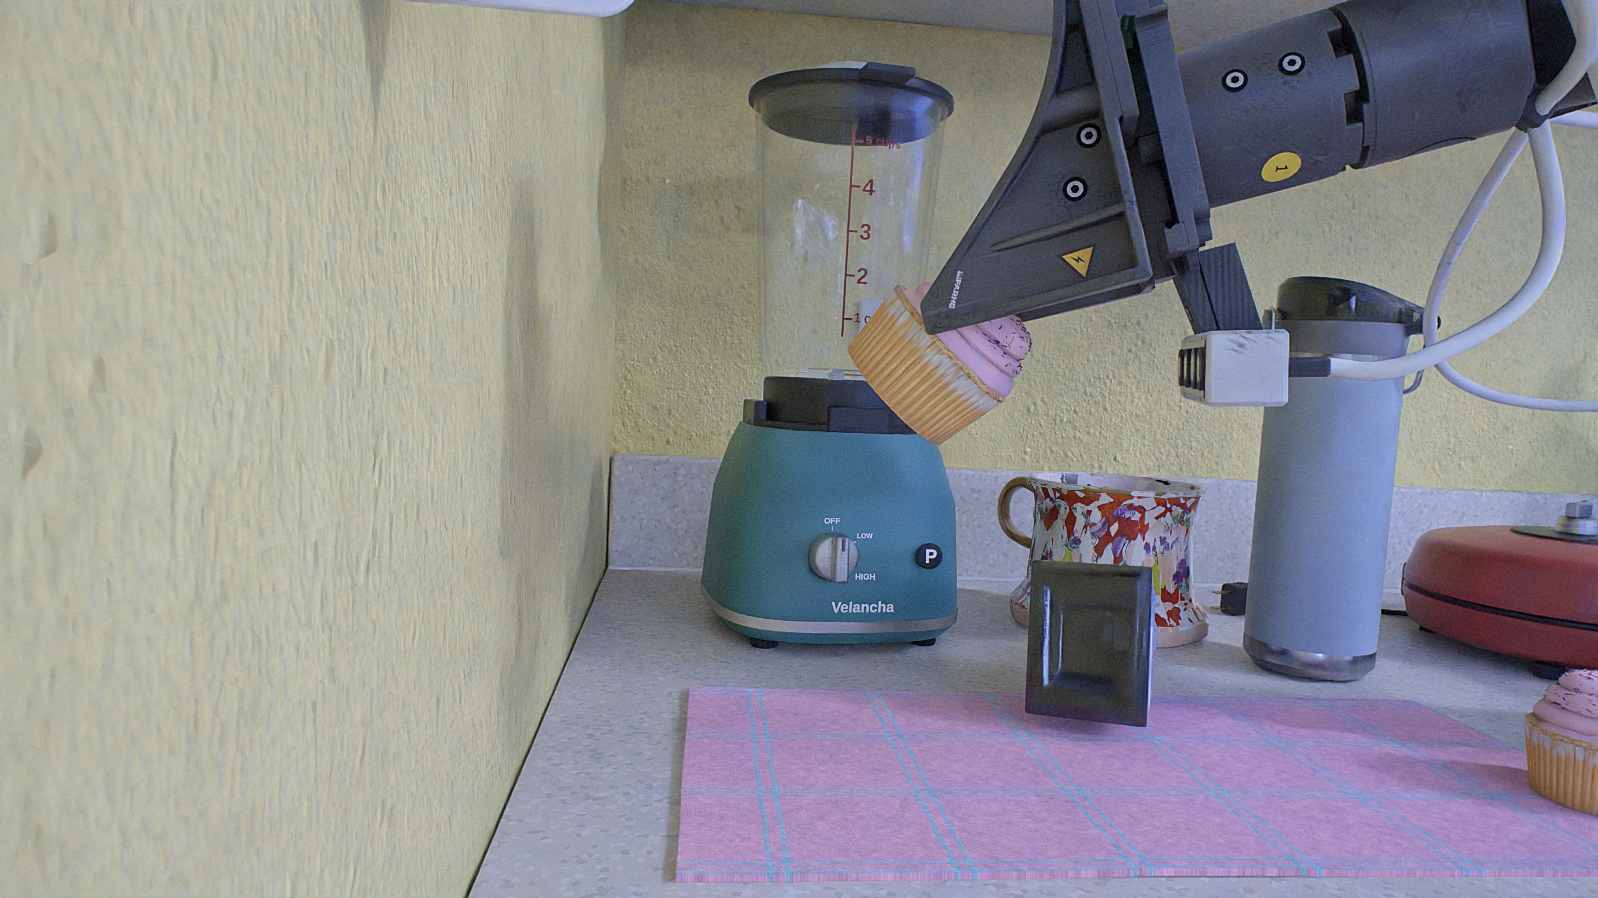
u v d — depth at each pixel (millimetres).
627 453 924
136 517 131
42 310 110
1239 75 350
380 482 235
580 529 687
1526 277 1000
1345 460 645
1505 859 410
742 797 432
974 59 927
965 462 957
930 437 401
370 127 217
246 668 166
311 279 187
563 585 603
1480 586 723
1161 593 736
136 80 127
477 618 353
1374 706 606
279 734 181
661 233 912
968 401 392
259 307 165
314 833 201
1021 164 353
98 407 122
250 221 161
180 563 143
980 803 438
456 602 319
